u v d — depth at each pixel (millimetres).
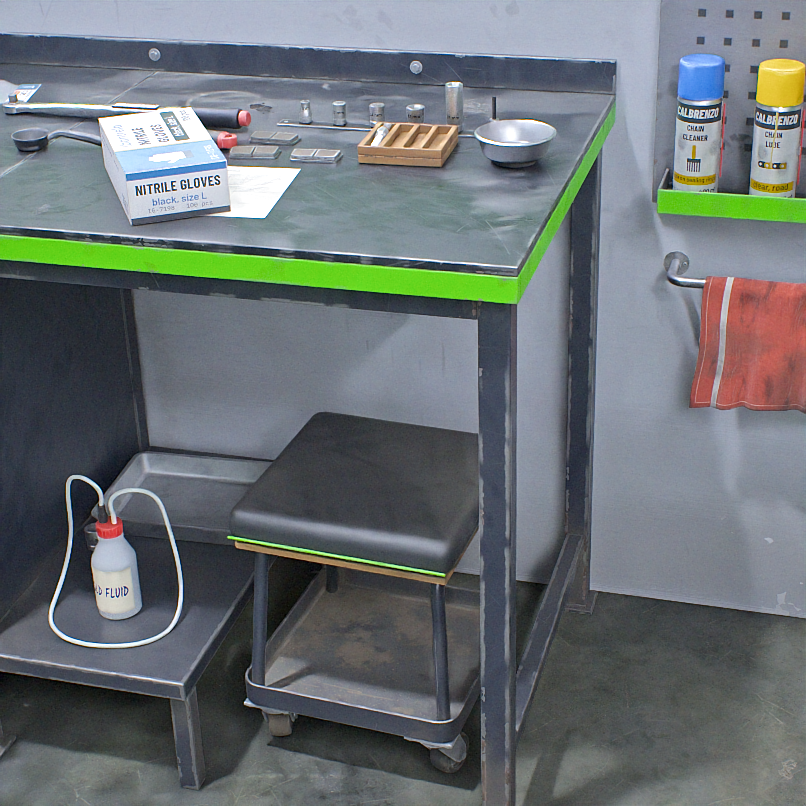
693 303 2440
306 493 2209
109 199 1978
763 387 2370
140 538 2550
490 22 2327
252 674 2315
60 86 2435
